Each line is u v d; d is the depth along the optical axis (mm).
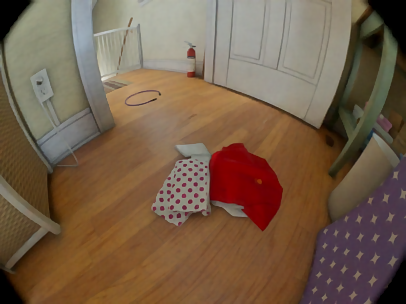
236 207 304
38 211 163
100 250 218
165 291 179
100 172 380
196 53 1097
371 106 164
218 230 279
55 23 122
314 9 228
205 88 921
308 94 546
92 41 284
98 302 124
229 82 878
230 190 333
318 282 127
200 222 293
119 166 401
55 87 279
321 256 174
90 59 324
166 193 329
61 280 123
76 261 179
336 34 239
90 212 281
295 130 580
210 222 293
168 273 208
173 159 428
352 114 418
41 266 116
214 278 203
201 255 239
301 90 565
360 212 124
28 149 217
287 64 542
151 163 414
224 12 553
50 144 344
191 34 985
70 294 107
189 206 299
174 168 381
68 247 197
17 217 97
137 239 254
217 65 859
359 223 115
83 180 351
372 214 90
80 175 364
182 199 310
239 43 653
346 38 209
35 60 149
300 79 536
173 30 1062
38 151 280
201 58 1100
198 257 236
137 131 535
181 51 1187
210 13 635
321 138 552
